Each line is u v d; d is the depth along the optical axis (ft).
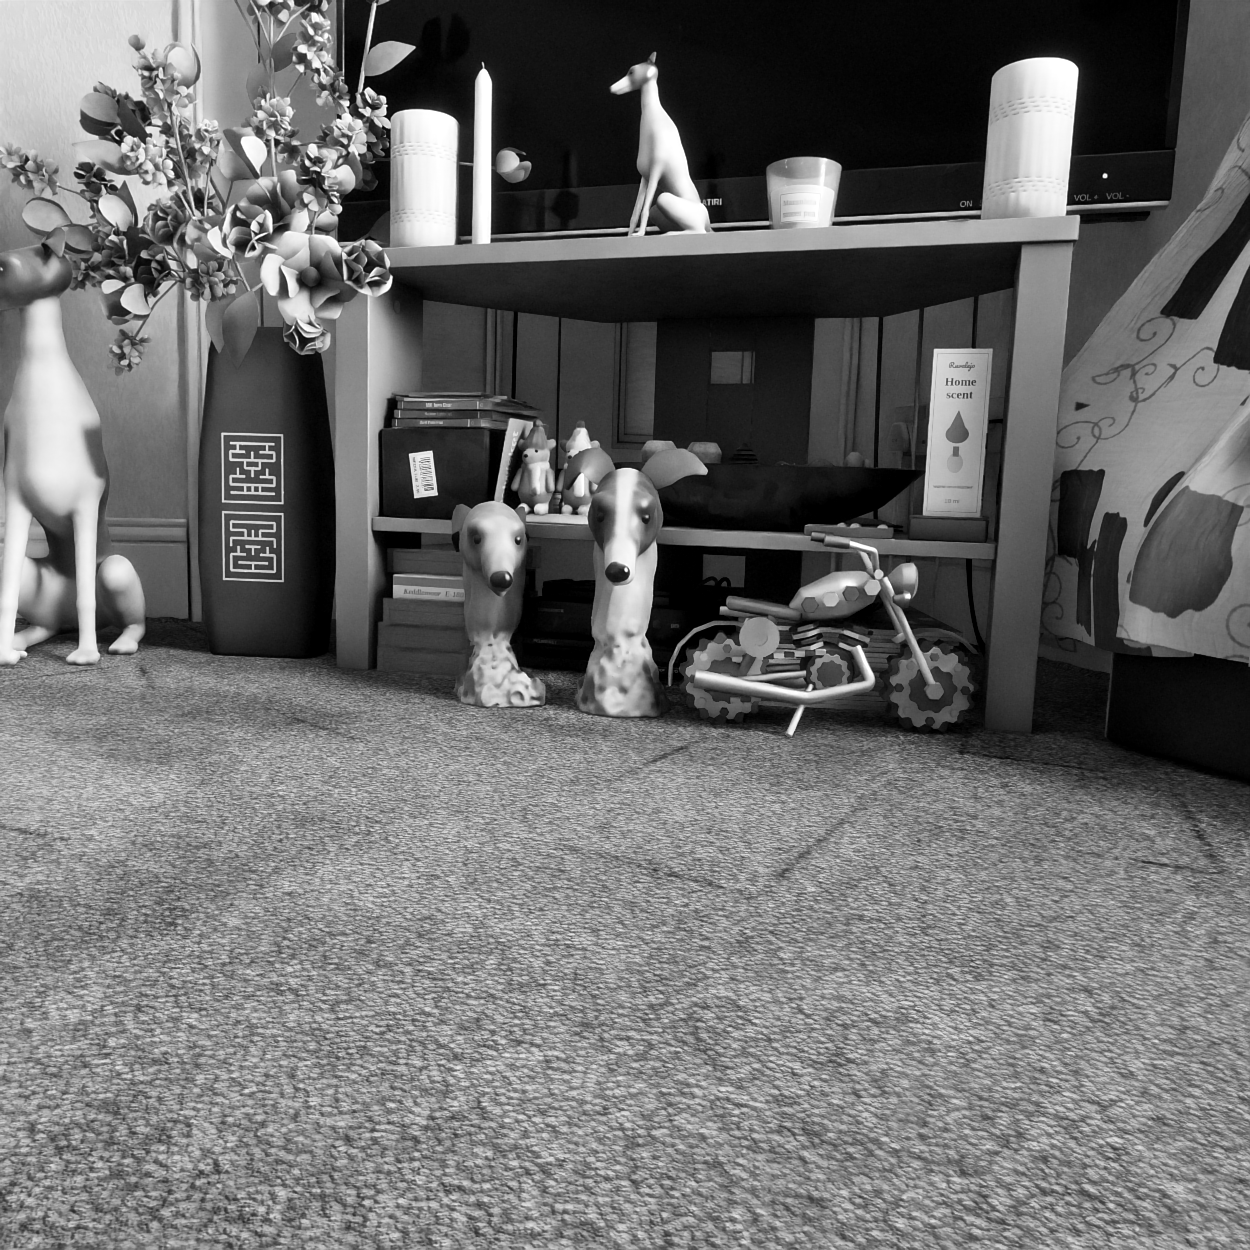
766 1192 1.102
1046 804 2.560
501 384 5.709
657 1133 1.197
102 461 4.150
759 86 3.944
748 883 1.977
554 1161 1.142
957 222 3.220
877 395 4.607
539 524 3.815
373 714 3.322
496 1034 1.403
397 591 4.036
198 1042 1.360
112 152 3.932
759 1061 1.357
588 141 4.174
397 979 1.550
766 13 3.906
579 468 3.500
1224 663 2.808
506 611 3.565
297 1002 1.472
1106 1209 1.092
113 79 4.958
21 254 3.788
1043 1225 1.065
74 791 2.418
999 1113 1.258
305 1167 1.119
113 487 5.190
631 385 5.997
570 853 2.110
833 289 3.986
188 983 1.517
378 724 3.186
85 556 4.077
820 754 2.987
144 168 3.849
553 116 4.208
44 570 4.290
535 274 3.881
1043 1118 1.250
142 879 1.903
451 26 4.300
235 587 4.275
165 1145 1.148
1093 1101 1.289
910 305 4.264
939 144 3.770
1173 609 2.721
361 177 3.778
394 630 4.075
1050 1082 1.329
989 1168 1.153
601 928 1.753
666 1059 1.354
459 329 5.640
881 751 3.045
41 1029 1.379
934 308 5.674
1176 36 3.499
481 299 4.435
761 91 3.944
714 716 3.312
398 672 4.077
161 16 4.988
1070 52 3.606
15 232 4.911
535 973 1.583
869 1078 1.325
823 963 1.648
